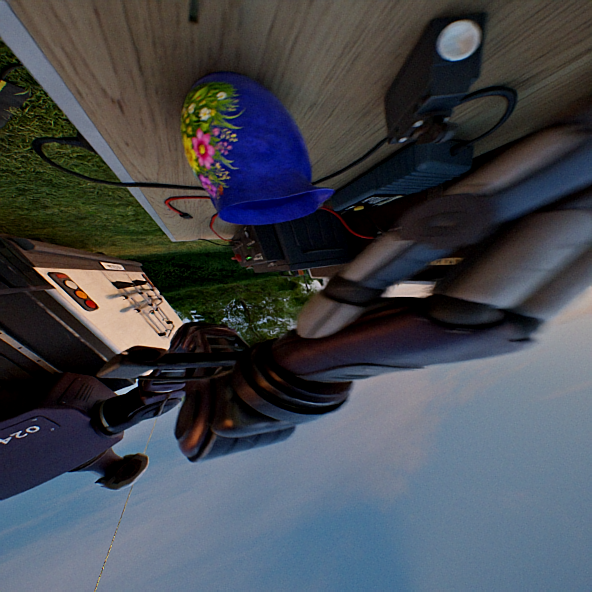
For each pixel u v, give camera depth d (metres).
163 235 2.442
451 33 0.106
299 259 0.470
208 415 0.096
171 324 2.788
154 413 0.380
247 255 0.550
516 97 0.160
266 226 0.424
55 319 0.396
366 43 0.111
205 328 0.268
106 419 0.350
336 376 0.067
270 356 0.090
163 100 0.131
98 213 1.438
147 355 0.094
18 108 0.571
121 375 0.093
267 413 0.075
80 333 0.435
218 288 11.771
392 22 0.103
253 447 0.102
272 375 0.079
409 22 0.104
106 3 0.083
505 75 0.145
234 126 0.115
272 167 0.131
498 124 0.182
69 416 0.313
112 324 1.407
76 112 0.132
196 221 0.435
